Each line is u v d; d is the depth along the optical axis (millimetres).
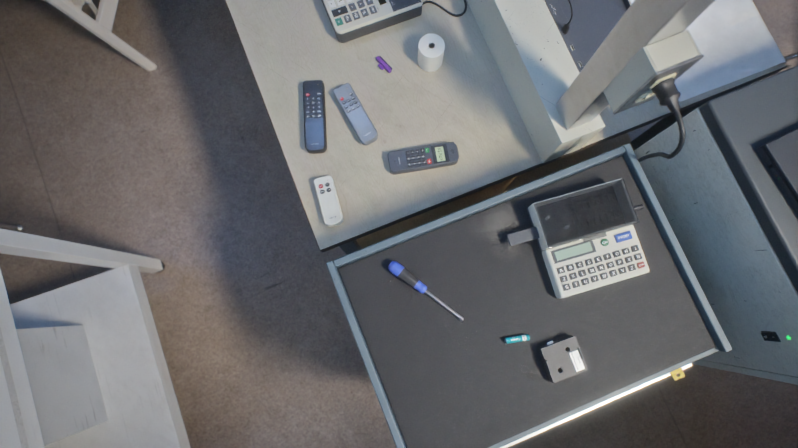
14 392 884
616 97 657
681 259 757
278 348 1627
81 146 1723
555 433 1605
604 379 738
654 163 912
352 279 753
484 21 964
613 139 1522
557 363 720
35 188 1694
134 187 1704
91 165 1713
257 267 1669
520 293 756
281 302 1652
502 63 958
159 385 1375
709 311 745
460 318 738
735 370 922
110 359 1383
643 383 743
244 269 1667
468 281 757
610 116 979
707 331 754
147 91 1762
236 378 1608
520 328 748
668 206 922
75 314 1401
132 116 1746
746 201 735
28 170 1704
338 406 1602
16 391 899
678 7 503
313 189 939
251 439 1578
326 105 968
